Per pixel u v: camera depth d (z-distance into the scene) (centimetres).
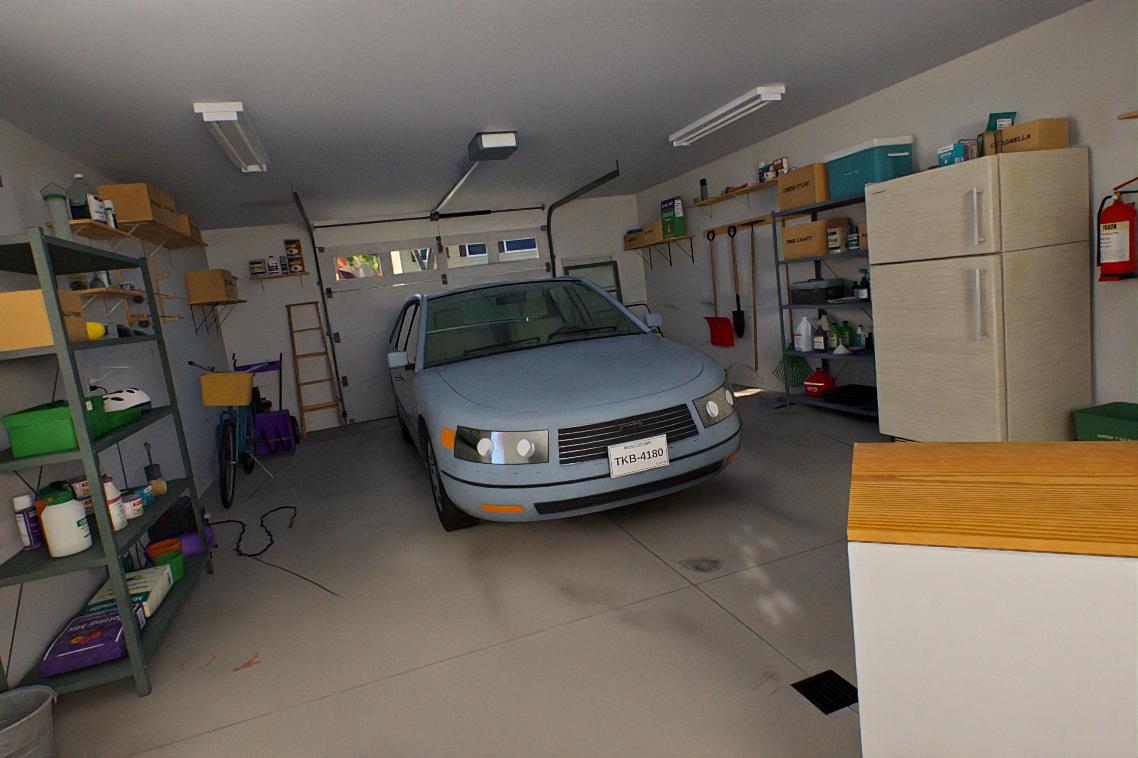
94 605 272.7
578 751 180.7
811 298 515.6
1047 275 339.7
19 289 288.6
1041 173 331.6
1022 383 341.0
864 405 487.6
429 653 241.5
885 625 119.6
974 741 116.6
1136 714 105.0
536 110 402.1
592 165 613.7
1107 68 331.3
